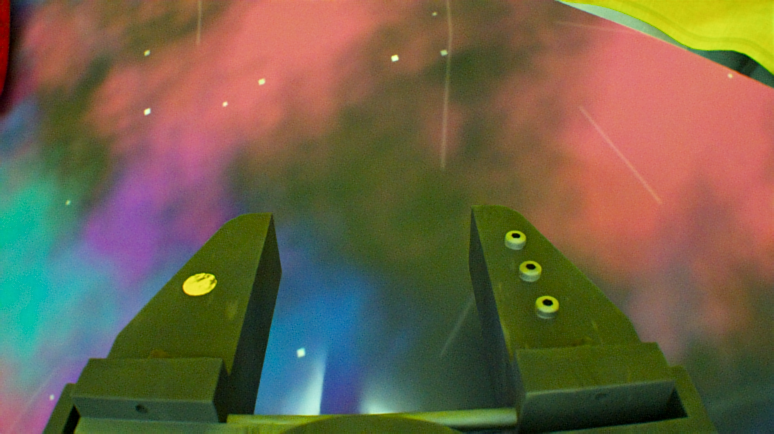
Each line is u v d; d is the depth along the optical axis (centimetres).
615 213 29.0
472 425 12.7
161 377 12.4
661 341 26.1
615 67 32.6
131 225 31.1
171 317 15.1
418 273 28.6
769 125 30.3
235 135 32.9
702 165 29.6
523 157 30.7
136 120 34.0
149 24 37.3
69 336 28.7
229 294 15.8
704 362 25.5
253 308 16.1
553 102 32.0
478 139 31.4
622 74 32.4
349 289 28.6
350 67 34.1
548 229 28.9
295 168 31.6
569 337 14.0
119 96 35.0
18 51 37.9
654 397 12.1
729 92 31.4
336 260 29.2
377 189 30.7
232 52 35.5
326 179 31.2
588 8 124.5
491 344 16.0
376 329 27.6
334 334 27.7
